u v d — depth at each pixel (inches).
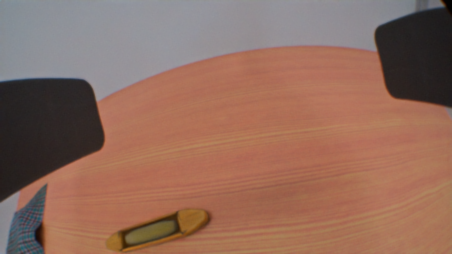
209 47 12.71
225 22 10.56
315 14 8.82
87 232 9.70
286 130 9.05
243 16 10.02
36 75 10.29
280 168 8.33
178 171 9.68
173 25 10.46
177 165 9.86
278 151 8.70
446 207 3.83
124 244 8.03
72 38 8.85
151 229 7.69
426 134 6.00
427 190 5.04
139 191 9.83
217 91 11.53
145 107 12.87
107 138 12.71
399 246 4.92
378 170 6.75
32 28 5.66
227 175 8.88
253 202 8.03
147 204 9.36
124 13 8.56
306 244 6.66
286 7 8.82
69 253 9.44
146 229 7.78
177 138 10.65
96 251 8.98
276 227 7.32
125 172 10.69
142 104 13.17
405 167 6.15
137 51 12.10
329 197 7.14
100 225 9.63
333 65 10.30
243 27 10.96
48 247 10.23
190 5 9.01
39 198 12.73
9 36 4.40
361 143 7.57
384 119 7.58
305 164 8.06
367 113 8.09
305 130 8.77
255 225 7.59
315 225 6.86
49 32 7.14
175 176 9.61
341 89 9.24
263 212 7.73
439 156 5.05
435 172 5.00
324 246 6.39
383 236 5.51
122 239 8.07
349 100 8.77
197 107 11.33
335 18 8.57
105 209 9.99
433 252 3.53
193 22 10.42
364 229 6.03
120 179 10.58
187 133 10.61
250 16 9.99
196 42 12.17
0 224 11.29
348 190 6.96
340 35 10.03
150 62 13.41
